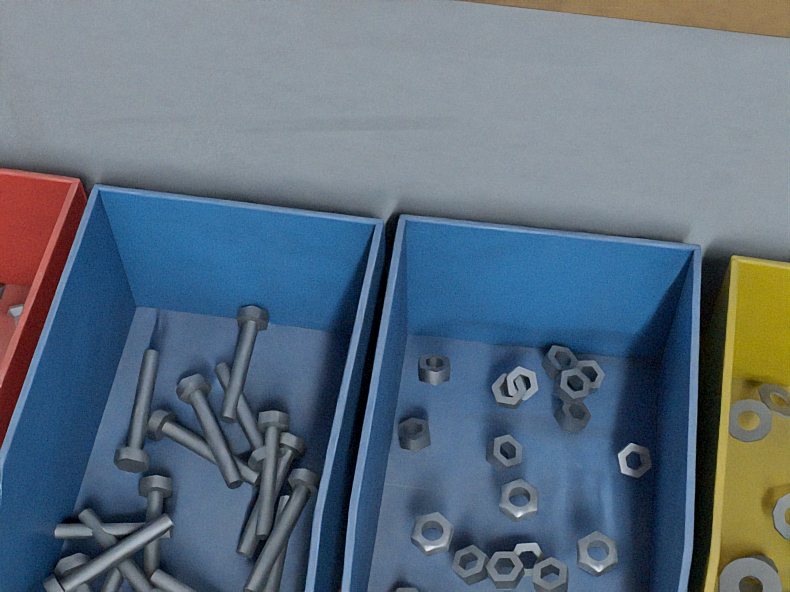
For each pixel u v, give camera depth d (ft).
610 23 1.156
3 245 1.495
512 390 1.426
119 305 1.482
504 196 1.383
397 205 1.425
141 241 1.433
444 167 1.359
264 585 1.317
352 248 1.381
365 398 1.382
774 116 1.220
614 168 1.317
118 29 1.262
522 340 1.503
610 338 1.475
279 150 1.378
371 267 1.311
